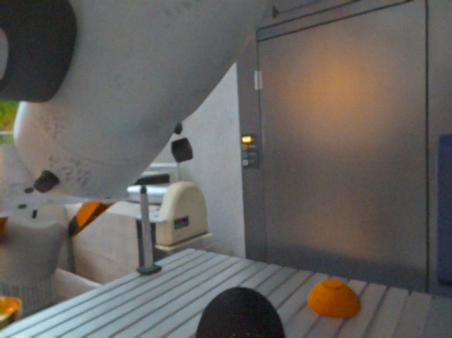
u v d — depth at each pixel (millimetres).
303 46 1049
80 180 197
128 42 125
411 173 897
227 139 1996
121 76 136
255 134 1185
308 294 850
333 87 1004
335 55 991
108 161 183
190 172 2212
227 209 2049
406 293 828
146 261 1062
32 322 785
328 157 1034
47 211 385
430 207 878
